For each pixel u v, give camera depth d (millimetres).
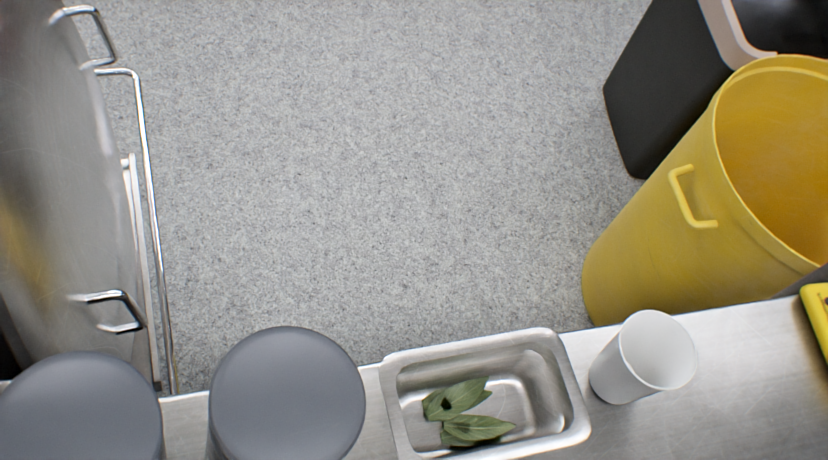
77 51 1043
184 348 1496
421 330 1603
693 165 1296
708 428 808
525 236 1748
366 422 745
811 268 1171
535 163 1841
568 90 1958
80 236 888
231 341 1519
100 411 526
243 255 1602
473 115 1868
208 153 1690
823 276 930
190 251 1584
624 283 1534
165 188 1635
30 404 520
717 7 1490
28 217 783
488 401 775
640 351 800
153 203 1202
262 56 1828
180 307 1530
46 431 514
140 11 1819
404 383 738
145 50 1774
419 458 673
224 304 1549
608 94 1937
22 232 772
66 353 537
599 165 1874
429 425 753
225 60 1803
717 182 1224
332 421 552
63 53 963
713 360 844
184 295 1542
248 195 1664
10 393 519
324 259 1632
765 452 809
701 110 1606
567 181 1836
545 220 1777
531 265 1719
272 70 1816
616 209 1827
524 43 1999
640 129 1797
